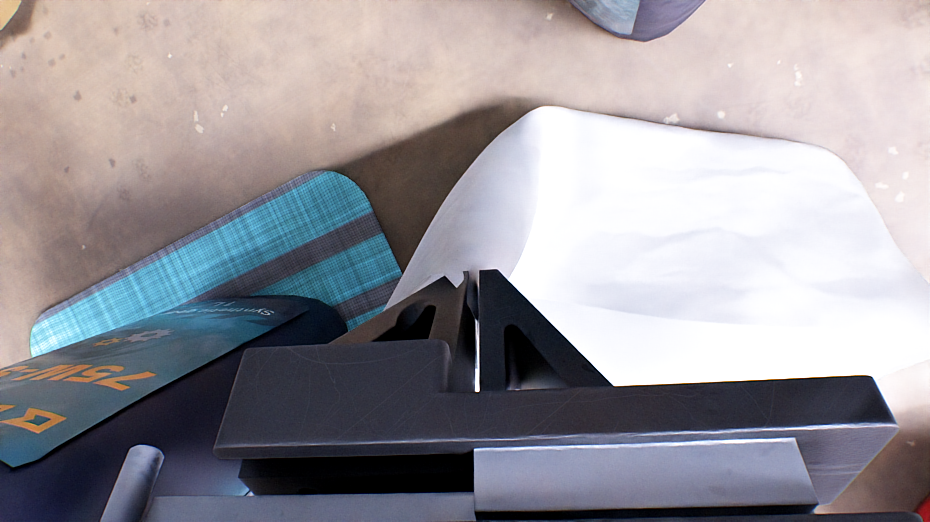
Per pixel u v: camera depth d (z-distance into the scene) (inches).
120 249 11.99
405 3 9.90
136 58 11.26
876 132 8.55
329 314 10.38
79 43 11.52
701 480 2.75
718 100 8.99
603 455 2.90
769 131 8.88
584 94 9.44
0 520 4.76
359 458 3.37
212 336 8.14
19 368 7.15
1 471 4.94
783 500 2.64
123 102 11.47
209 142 11.15
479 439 2.93
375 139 10.37
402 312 4.45
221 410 7.05
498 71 9.70
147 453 3.34
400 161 10.32
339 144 10.54
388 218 10.52
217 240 11.34
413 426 3.03
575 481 2.83
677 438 2.86
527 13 9.46
